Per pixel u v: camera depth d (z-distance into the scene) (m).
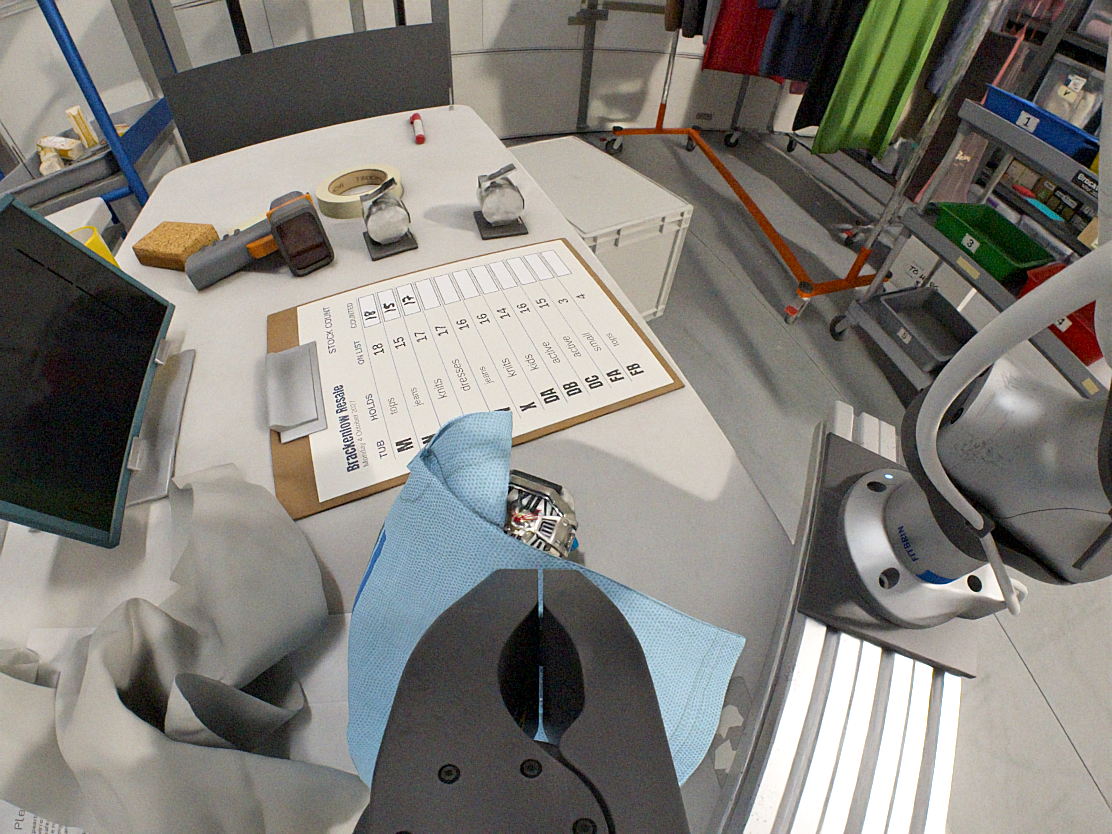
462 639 0.114
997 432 0.140
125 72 0.762
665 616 0.189
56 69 0.667
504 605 0.132
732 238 1.897
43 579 0.223
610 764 0.079
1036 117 0.679
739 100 2.656
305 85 0.725
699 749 0.177
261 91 0.695
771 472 1.185
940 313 1.398
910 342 1.248
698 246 1.826
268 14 1.431
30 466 0.188
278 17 1.460
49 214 0.584
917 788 0.164
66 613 0.213
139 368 0.298
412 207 0.516
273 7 1.418
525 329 0.387
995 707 0.777
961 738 0.744
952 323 1.360
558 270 0.440
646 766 0.078
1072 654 0.834
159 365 0.316
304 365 0.346
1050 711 0.751
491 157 0.613
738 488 0.312
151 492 0.271
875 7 0.876
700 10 1.546
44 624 0.205
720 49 1.447
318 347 0.365
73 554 0.238
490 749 0.082
